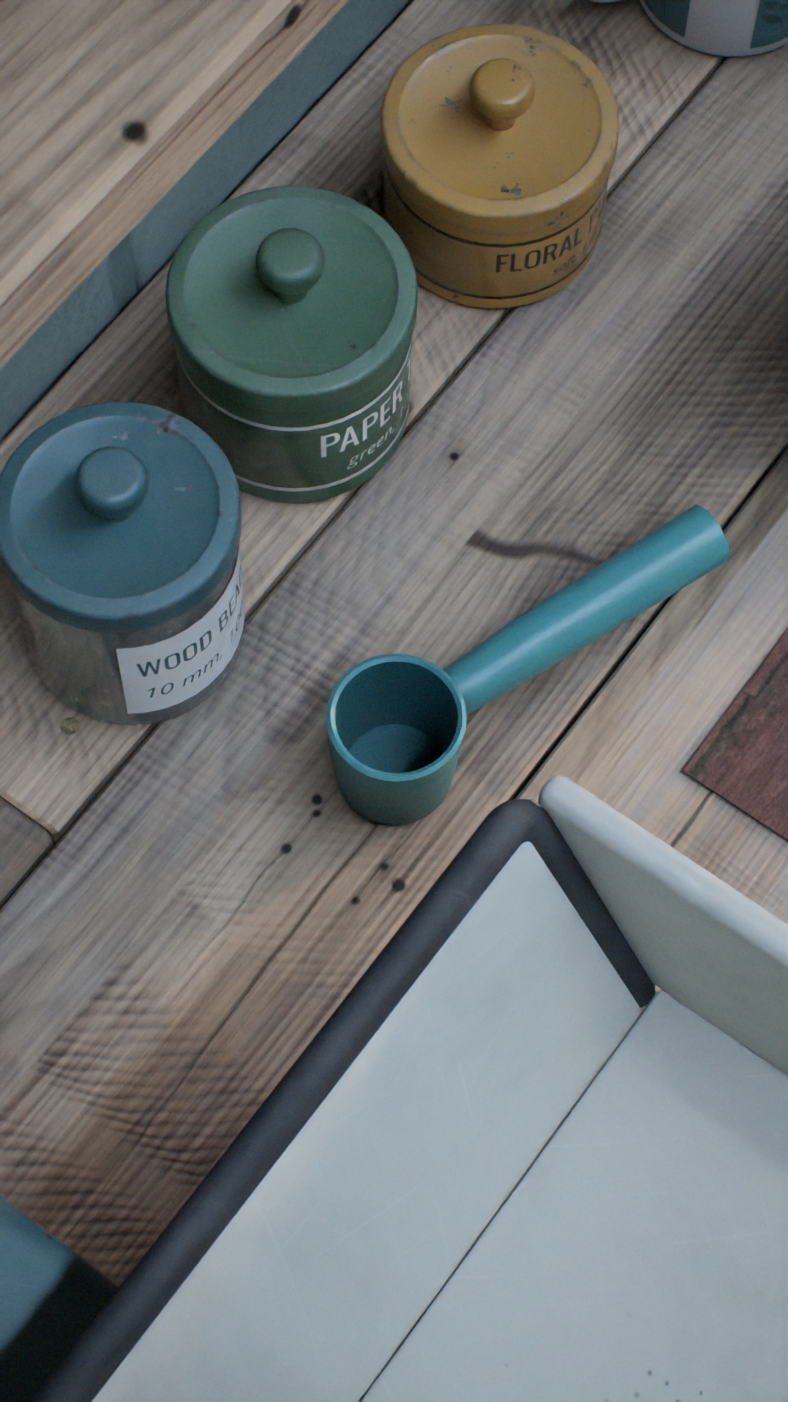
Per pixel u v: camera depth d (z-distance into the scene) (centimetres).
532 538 98.3
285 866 92.5
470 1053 68.3
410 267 93.7
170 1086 89.1
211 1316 63.8
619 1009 72.2
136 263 106.0
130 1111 88.7
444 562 97.8
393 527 98.4
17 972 90.7
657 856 67.1
